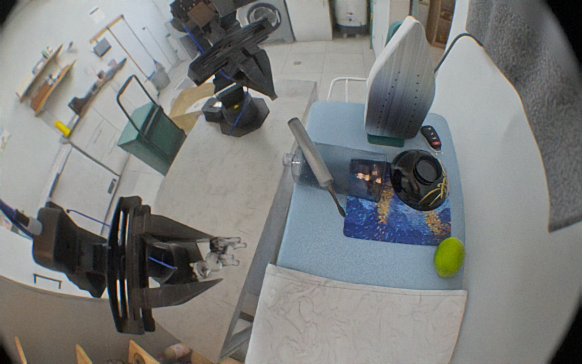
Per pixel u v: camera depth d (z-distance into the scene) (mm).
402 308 241
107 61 1689
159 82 2461
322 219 341
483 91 250
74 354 277
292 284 299
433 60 1605
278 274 308
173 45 2557
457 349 197
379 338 230
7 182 586
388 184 333
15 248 253
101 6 1119
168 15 2257
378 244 299
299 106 697
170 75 2761
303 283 299
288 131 658
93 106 1381
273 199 567
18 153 729
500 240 198
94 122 1445
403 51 182
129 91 1797
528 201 136
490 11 52
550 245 69
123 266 153
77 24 936
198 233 184
